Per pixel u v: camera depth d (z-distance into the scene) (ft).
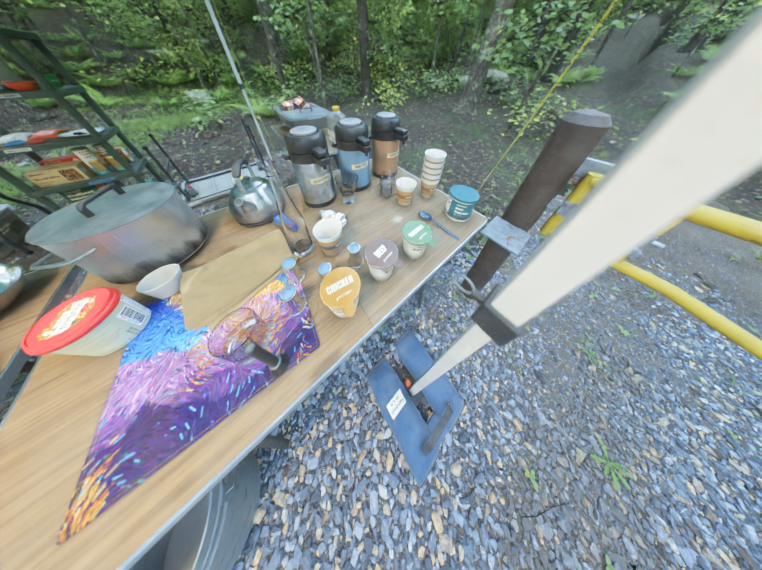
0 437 0.991
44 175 4.364
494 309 0.709
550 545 1.891
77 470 0.917
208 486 0.890
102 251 1.368
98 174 4.924
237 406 1.085
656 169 0.306
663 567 1.808
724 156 0.257
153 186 1.755
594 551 1.861
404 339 3.082
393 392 2.549
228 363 1.237
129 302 1.334
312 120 4.498
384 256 1.570
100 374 1.193
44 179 4.394
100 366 1.224
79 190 4.881
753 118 0.234
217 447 0.977
